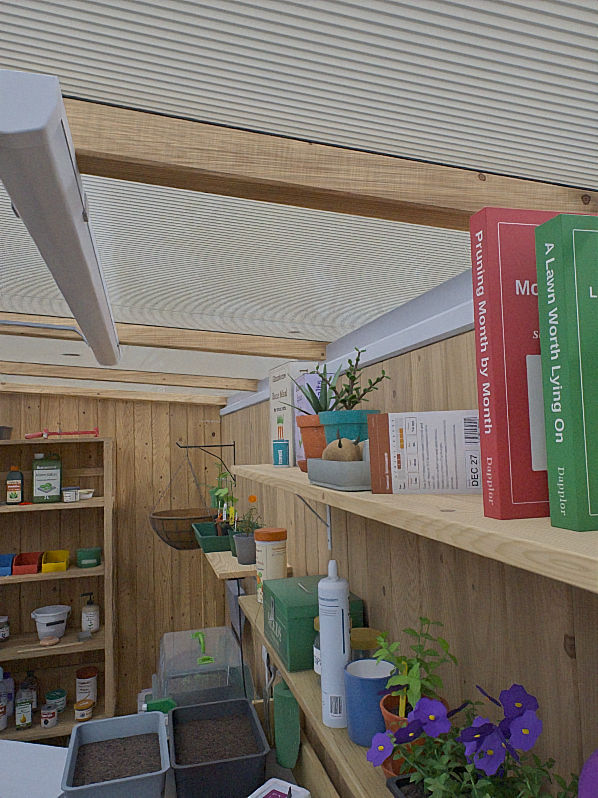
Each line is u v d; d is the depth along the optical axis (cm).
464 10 40.4
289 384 140.8
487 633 81.8
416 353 101.4
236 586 272.9
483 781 58.0
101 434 336.5
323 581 99.2
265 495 228.1
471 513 48.0
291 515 188.6
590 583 30.7
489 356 44.8
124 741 162.3
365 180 58.6
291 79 48.5
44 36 44.9
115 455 337.7
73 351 200.5
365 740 90.0
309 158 57.3
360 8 40.6
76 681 314.2
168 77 49.0
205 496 349.3
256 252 91.1
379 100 50.8
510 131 54.8
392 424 65.2
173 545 284.4
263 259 94.3
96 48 45.9
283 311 129.0
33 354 211.9
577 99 49.7
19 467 324.9
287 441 133.3
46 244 63.6
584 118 52.4
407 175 59.8
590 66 45.6
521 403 44.8
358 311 126.0
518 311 45.2
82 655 326.7
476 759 62.1
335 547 145.8
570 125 53.5
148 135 53.6
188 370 237.1
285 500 196.2
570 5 39.7
